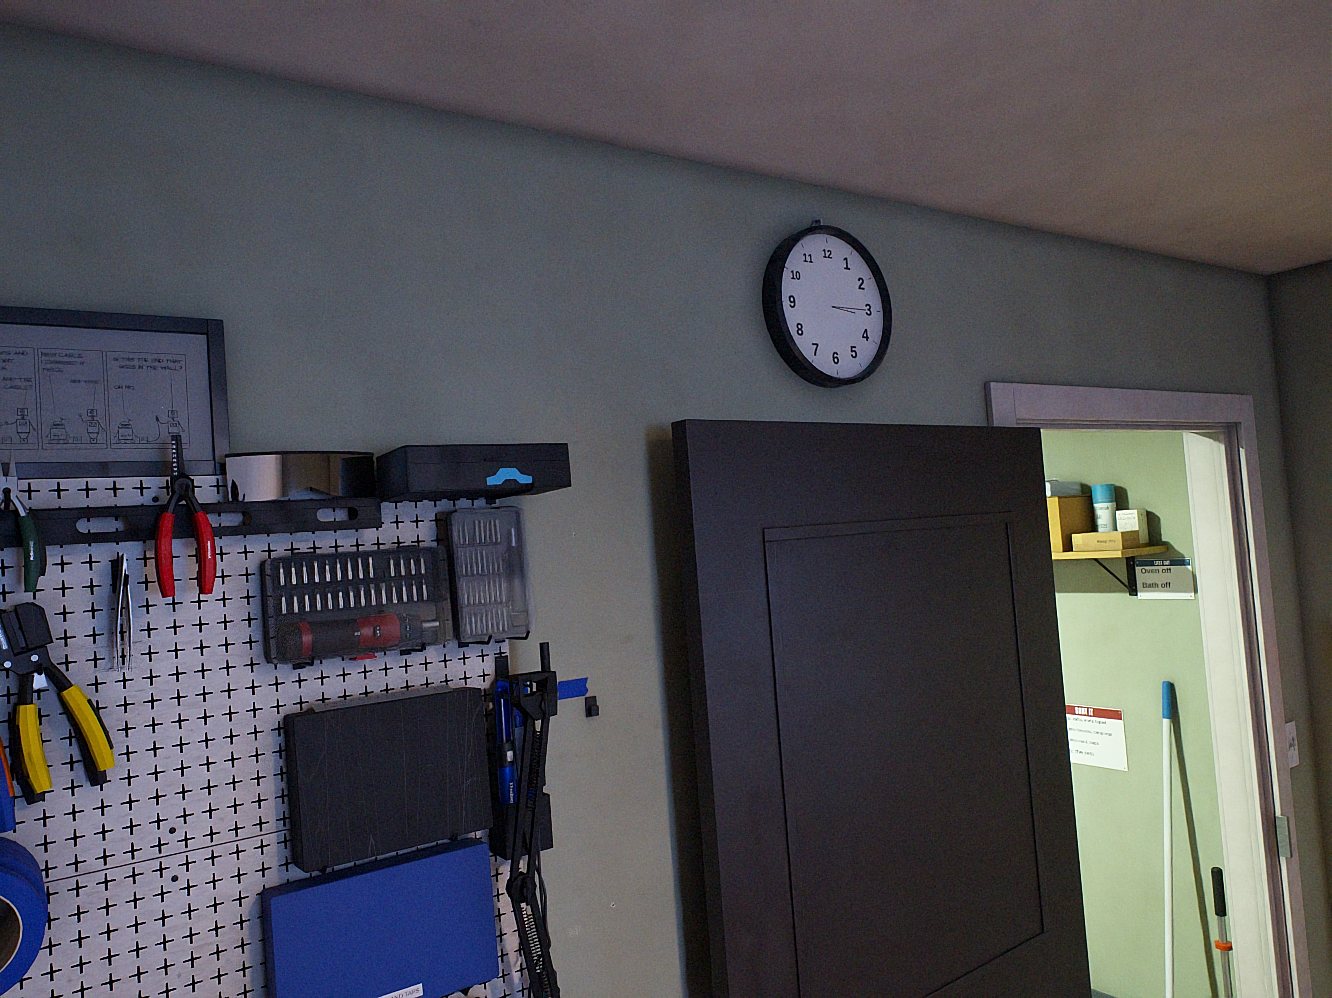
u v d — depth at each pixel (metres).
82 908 0.993
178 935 1.040
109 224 1.074
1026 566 1.843
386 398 1.236
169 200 1.110
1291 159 1.745
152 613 1.049
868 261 1.716
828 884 1.461
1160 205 1.957
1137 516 2.893
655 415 1.469
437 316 1.283
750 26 1.152
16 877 0.840
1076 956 1.842
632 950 1.376
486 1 1.059
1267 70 1.373
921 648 1.636
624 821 1.385
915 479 1.662
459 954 1.156
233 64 1.152
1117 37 1.245
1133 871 3.023
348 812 1.097
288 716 1.099
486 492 1.196
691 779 1.455
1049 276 2.075
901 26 1.178
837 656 1.511
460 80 1.231
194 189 1.126
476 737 1.193
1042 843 1.803
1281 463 2.614
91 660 1.032
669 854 1.423
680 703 1.454
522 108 1.321
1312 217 2.122
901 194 1.779
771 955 1.382
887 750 1.564
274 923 1.048
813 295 1.644
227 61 1.144
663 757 1.430
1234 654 2.493
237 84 1.162
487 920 1.181
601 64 1.217
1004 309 1.977
